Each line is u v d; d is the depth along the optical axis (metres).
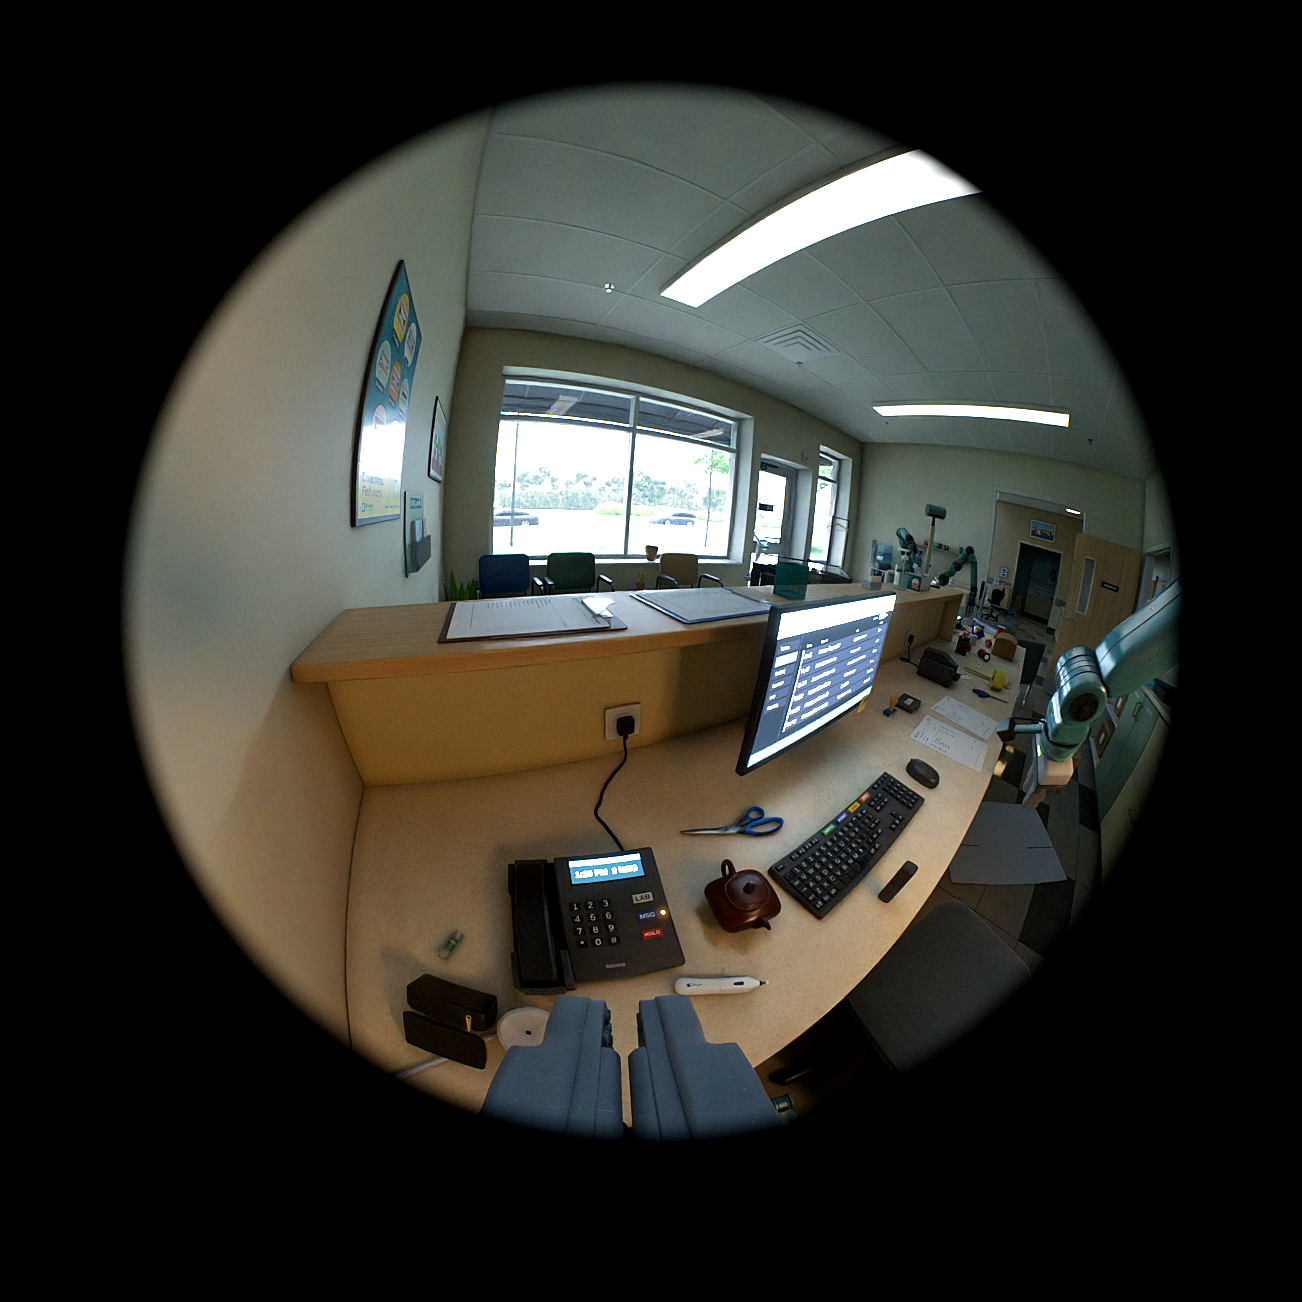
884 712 0.956
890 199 0.454
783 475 4.668
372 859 0.355
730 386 3.482
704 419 5.000
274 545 0.281
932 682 1.185
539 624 0.580
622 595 0.833
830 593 1.089
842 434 4.592
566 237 1.161
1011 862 0.729
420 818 0.481
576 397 4.103
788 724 0.610
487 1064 0.113
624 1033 0.194
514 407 3.854
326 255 0.150
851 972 0.245
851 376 2.635
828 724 0.731
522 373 2.641
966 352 1.379
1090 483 1.580
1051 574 6.853
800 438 4.186
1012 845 0.817
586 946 0.300
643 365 2.975
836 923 0.338
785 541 5.012
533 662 0.505
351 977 0.145
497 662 0.478
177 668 0.092
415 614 0.580
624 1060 0.155
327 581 0.476
